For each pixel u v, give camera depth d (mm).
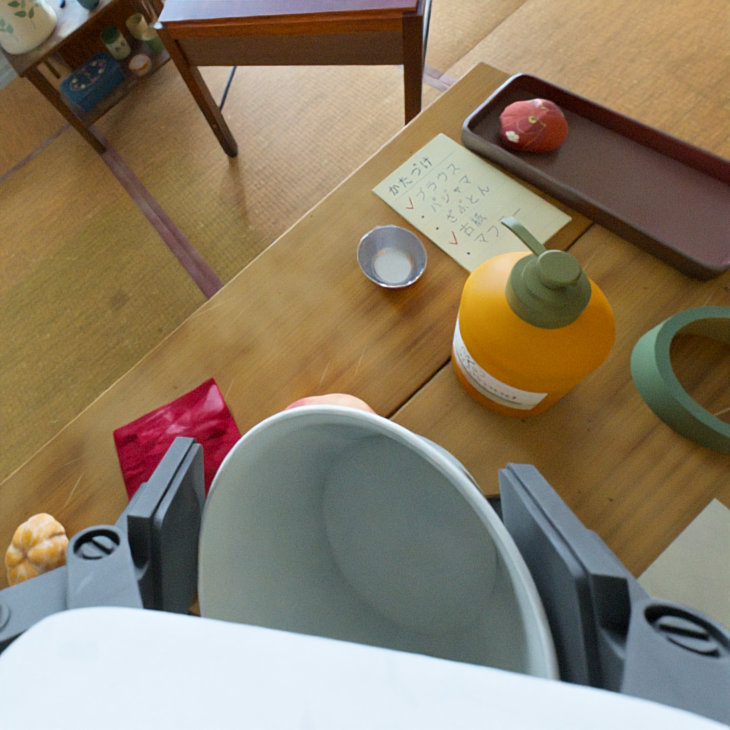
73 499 493
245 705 55
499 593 137
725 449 342
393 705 55
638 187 454
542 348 280
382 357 460
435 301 469
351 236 532
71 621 70
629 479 360
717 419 325
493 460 393
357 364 464
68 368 1340
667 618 75
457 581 156
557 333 277
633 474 361
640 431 371
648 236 411
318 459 167
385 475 176
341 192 563
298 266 536
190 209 1470
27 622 85
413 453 174
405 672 60
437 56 1437
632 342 400
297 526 160
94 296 1431
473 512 159
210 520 128
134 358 1286
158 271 1398
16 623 85
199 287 1325
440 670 60
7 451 1277
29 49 1398
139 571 96
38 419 1293
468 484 103
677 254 399
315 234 548
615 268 431
